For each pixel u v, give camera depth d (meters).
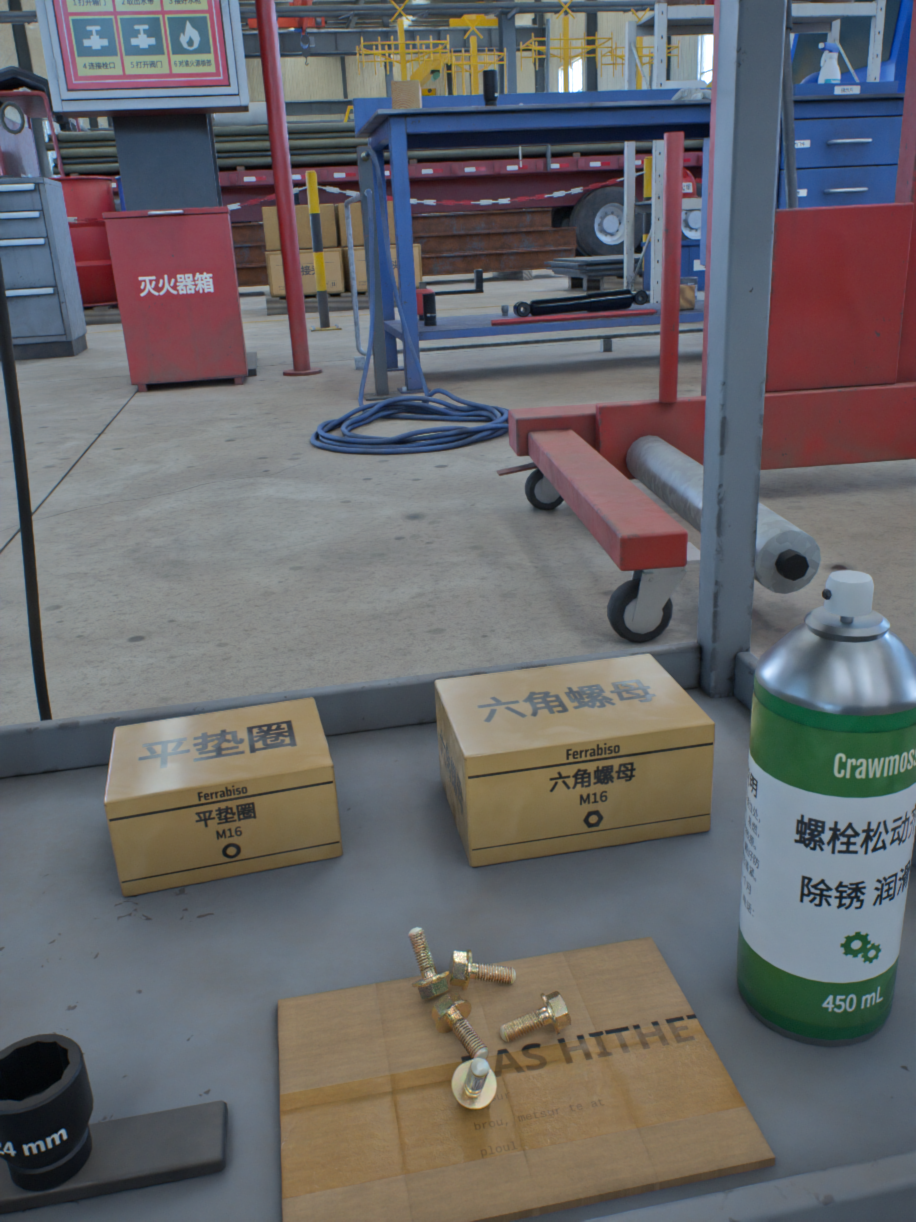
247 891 0.536
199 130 3.688
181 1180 0.372
